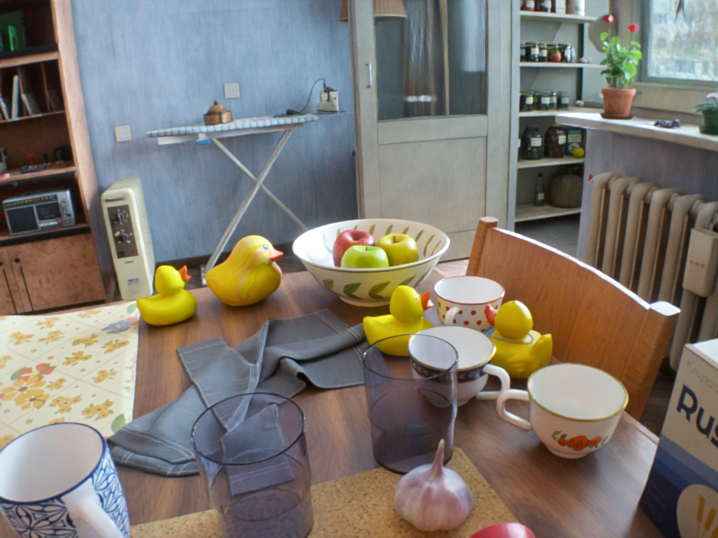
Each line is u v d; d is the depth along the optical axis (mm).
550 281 669
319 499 400
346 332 633
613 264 1766
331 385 554
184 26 2613
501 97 2768
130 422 481
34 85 2434
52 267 2410
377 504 392
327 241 832
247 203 2781
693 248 1349
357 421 497
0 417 498
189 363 607
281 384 560
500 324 542
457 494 352
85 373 586
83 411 514
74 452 359
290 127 2694
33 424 489
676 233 1455
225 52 2730
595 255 1851
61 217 2380
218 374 563
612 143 1869
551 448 423
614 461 417
